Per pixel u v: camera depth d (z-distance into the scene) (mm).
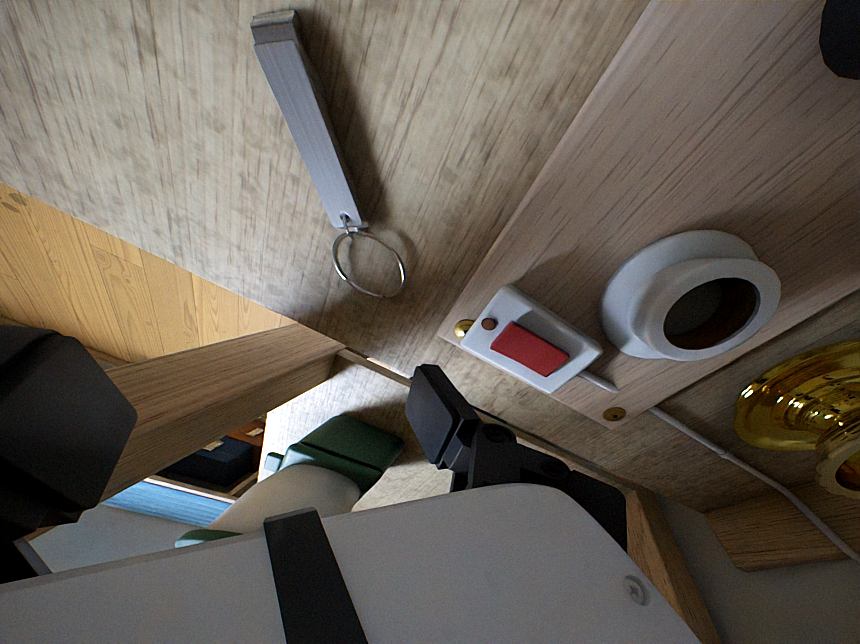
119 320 1095
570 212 106
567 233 111
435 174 111
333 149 102
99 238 873
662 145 91
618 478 337
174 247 140
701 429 204
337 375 240
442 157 107
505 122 99
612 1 80
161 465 138
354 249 134
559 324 122
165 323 1088
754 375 167
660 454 229
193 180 119
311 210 124
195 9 87
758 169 93
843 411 141
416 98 97
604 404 176
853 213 99
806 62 77
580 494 80
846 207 98
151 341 1159
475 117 99
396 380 240
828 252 108
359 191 117
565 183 100
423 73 93
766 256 111
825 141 87
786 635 209
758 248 109
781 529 237
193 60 95
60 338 52
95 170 119
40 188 126
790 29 73
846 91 80
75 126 109
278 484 210
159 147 112
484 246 128
